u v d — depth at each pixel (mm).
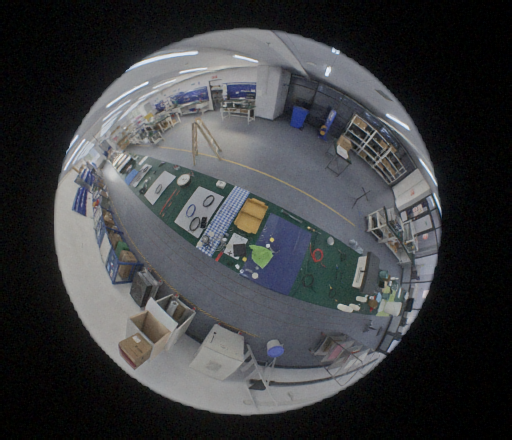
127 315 637
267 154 2699
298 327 1337
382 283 760
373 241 1885
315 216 2095
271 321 1417
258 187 2292
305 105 3985
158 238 1872
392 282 761
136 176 1449
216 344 807
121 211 2079
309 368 743
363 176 2811
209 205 1221
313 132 3604
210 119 3795
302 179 2425
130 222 1968
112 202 2213
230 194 1298
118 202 2200
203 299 1539
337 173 2413
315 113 4145
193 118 4076
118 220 1974
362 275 812
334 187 2413
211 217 1191
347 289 894
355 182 2597
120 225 1924
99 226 1158
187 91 2935
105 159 3770
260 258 1057
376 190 2633
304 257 1061
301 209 2140
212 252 1031
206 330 1310
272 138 3047
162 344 519
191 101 3871
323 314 1391
